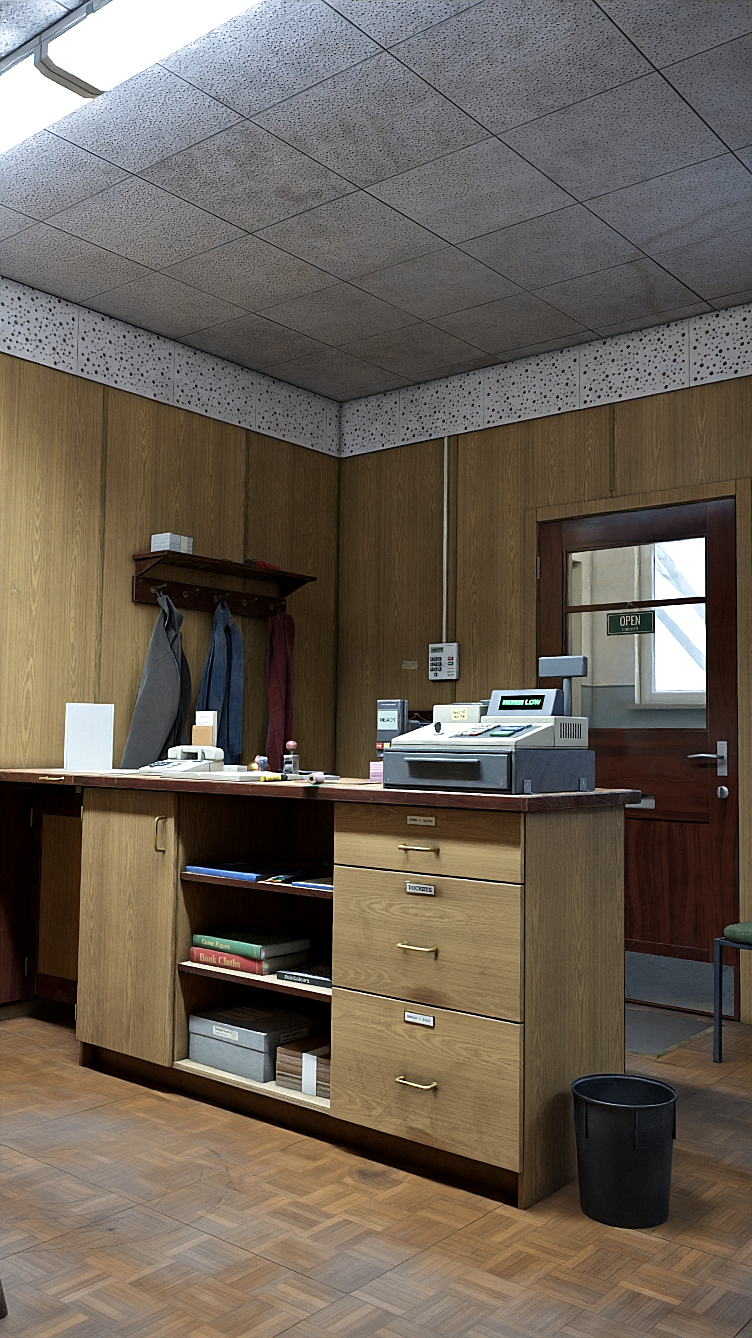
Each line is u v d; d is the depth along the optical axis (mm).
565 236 3832
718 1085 3454
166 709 4551
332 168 3398
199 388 4991
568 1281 2179
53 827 4125
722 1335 1987
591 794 2747
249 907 3537
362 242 3898
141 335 4743
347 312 4536
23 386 4299
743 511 4343
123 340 4667
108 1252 2276
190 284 4277
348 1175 2697
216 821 3440
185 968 3277
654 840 4523
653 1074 3561
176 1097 3268
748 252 3938
